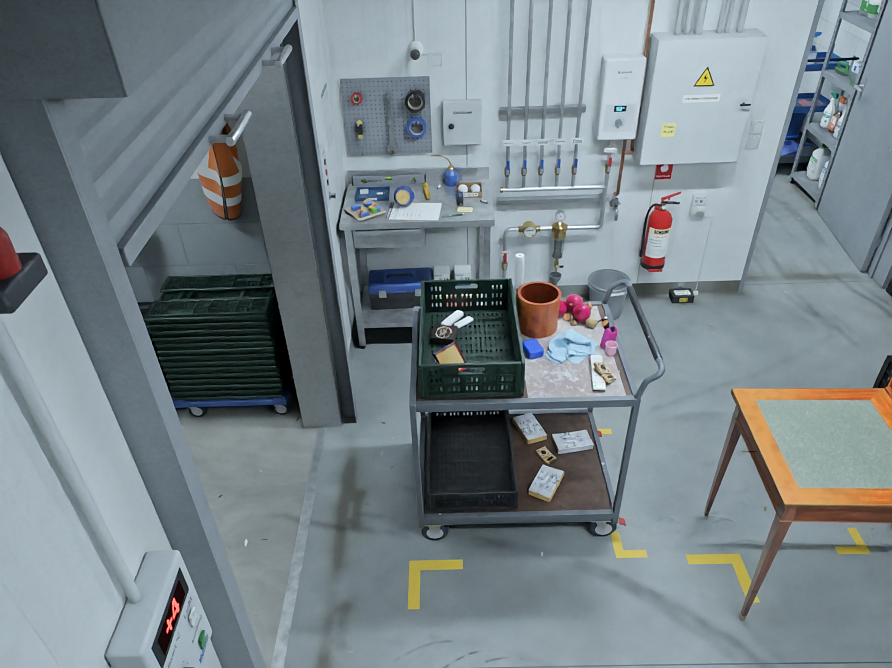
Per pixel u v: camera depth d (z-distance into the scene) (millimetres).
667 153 4010
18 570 1001
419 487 2940
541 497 3130
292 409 3975
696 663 2739
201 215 3636
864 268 4926
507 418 3389
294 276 3258
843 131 5337
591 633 2847
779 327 4465
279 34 2280
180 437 1376
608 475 3229
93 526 1168
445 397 2684
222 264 3815
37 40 896
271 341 3580
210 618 1696
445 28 3749
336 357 3648
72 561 1140
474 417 3552
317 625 2909
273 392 3803
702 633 2836
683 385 4045
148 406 1276
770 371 4123
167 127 1385
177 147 1439
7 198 999
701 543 3178
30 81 926
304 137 2932
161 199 1300
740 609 2916
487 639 2838
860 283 4841
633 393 2675
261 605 2991
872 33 4938
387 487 3492
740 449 3633
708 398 3951
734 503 3354
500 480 3217
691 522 3272
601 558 3128
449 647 2816
